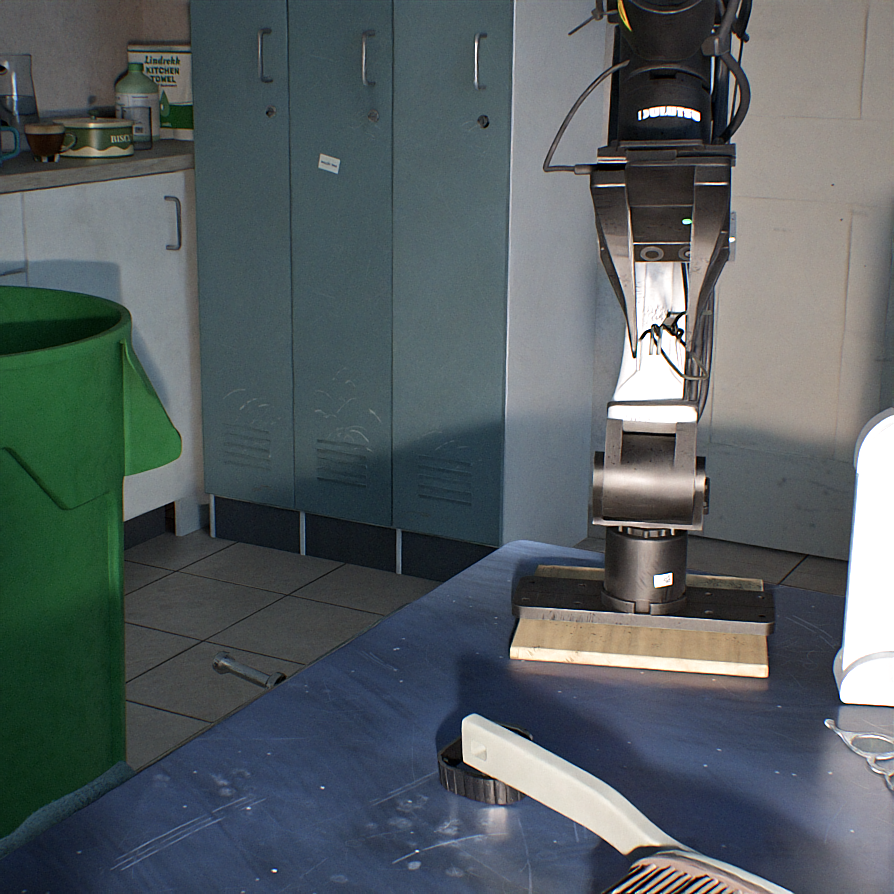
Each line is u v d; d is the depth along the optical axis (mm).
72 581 2264
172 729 2806
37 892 862
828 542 3696
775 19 3491
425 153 3286
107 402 2262
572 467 3711
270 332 3576
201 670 3056
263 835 924
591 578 1318
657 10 908
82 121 3497
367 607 3386
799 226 3571
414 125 3283
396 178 3332
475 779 959
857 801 972
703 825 941
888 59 3384
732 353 3715
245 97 3464
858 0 3399
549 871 889
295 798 967
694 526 1204
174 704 2906
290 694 1113
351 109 3345
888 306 3518
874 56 3397
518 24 3160
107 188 3389
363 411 3506
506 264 3264
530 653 1173
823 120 3478
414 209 3328
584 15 3426
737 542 3829
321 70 3358
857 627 1108
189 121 3924
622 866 895
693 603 1237
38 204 3213
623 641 1188
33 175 3161
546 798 909
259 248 3537
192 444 3811
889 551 1091
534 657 1174
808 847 917
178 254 3664
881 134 3427
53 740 2290
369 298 3431
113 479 2310
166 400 3667
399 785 985
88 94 3999
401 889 869
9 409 2098
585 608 1224
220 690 2968
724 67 1082
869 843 923
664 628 1213
